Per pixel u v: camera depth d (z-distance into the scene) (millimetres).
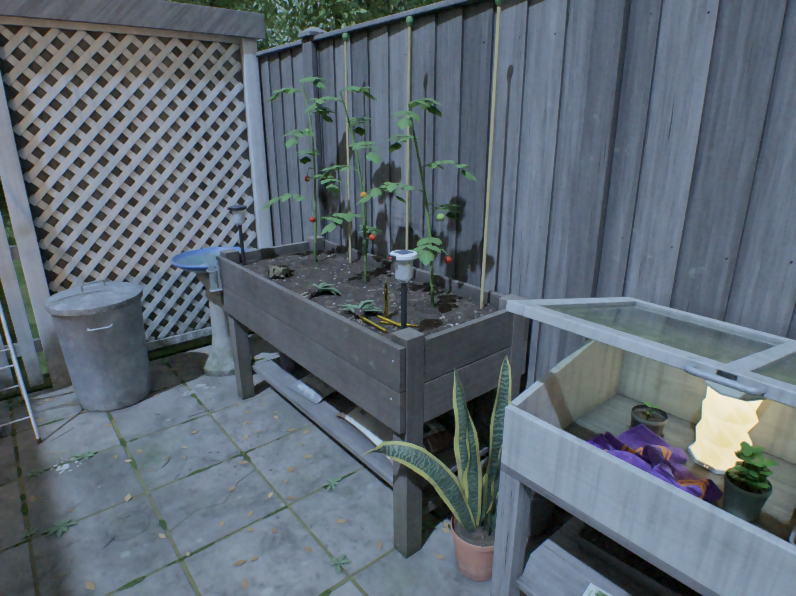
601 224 1492
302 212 2968
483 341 1611
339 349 1631
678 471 1161
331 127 2536
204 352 3159
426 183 2080
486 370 1661
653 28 1283
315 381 2330
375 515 1823
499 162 1772
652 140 1356
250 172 3163
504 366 1497
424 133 2029
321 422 2083
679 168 1312
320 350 1737
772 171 1156
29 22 2259
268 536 1725
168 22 2595
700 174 1281
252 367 2585
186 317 3125
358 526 1771
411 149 2119
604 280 1552
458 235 2011
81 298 2336
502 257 1849
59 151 2484
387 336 1565
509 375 1496
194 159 2913
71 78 2431
